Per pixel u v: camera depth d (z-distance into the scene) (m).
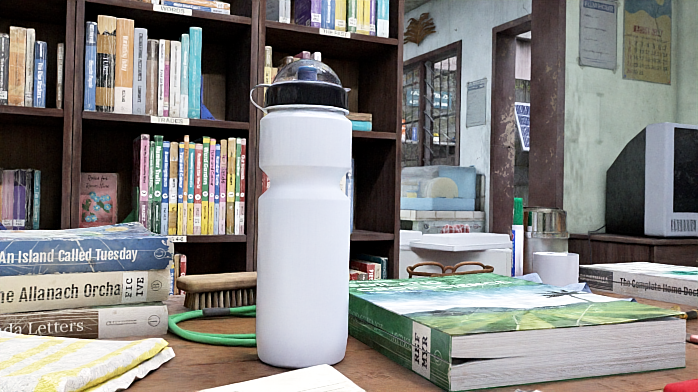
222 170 1.775
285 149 0.469
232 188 1.780
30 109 1.551
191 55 1.732
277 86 0.478
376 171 2.110
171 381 0.433
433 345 0.441
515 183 6.731
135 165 1.782
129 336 0.566
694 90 2.896
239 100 1.889
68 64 1.586
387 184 2.038
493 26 4.246
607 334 0.469
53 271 0.550
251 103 1.789
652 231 2.385
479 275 0.731
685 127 2.384
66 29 1.584
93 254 0.566
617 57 2.814
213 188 1.760
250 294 0.740
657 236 2.371
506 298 0.578
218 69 2.037
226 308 0.659
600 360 0.466
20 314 0.529
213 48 2.030
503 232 4.224
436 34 4.884
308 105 0.470
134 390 0.411
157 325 0.576
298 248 0.466
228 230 1.775
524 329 0.441
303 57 1.875
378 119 2.106
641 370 0.480
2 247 0.528
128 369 0.424
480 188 4.320
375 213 2.109
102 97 1.636
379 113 2.100
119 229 0.683
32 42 1.578
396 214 1.991
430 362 0.444
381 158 2.080
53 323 0.539
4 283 0.523
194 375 0.448
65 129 1.582
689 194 2.390
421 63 5.123
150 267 0.593
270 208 0.475
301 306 0.465
